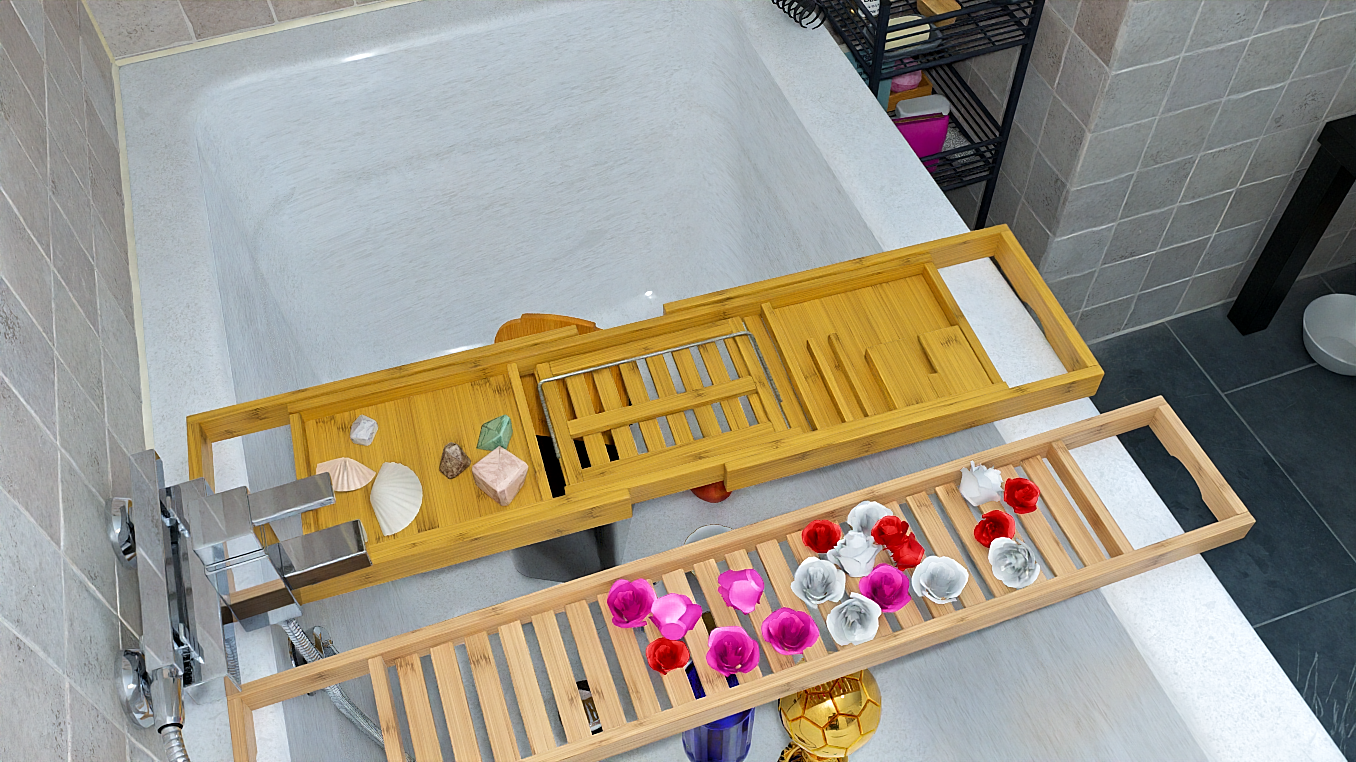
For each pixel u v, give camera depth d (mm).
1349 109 1801
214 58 1566
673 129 1752
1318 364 2042
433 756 972
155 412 1209
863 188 1393
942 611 1044
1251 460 1924
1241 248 2011
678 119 1746
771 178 1608
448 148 1676
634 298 1818
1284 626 1745
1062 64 1651
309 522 1091
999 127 1827
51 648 791
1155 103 1628
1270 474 1907
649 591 1038
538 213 1748
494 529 1074
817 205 1490
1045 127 1736
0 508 775
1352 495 1880
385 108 1626
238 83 1545
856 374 1189
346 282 1693
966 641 1327
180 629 906
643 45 1695
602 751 965
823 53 1549
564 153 1728
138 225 1376
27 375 897
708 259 1792
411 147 1660
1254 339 2079
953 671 1357
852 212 1402
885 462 1438
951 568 1036
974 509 1267
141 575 925
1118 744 1101
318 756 1072
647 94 1729
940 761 1376
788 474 1145
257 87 1557
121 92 1527
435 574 1562
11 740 693
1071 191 1719
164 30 1552
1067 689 1163
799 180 1526
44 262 1021
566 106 1701
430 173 1683
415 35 1591
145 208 1393
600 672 1015
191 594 951
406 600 1512
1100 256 1880
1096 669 1112
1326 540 1832
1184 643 1035
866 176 1405
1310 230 1872
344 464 1131
